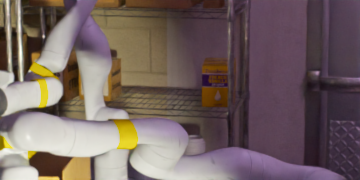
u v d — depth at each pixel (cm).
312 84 438.7
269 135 454.4
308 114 447.6
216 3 411.1
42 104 252.1
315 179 219.2
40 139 179.0
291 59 445.6
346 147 437.3
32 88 249.0
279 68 447.5
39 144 179.1
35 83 250.1
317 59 442.0
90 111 281.1
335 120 436.3
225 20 448.4
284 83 448.4
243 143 452.1
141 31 457.3
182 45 454.6
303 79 446.2
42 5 419.8
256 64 449.3
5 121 180.5
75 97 435.7
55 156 263.5
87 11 262.6
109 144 189.9
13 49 442.9
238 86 453.0
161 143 195.4
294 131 451.6
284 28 443.6
